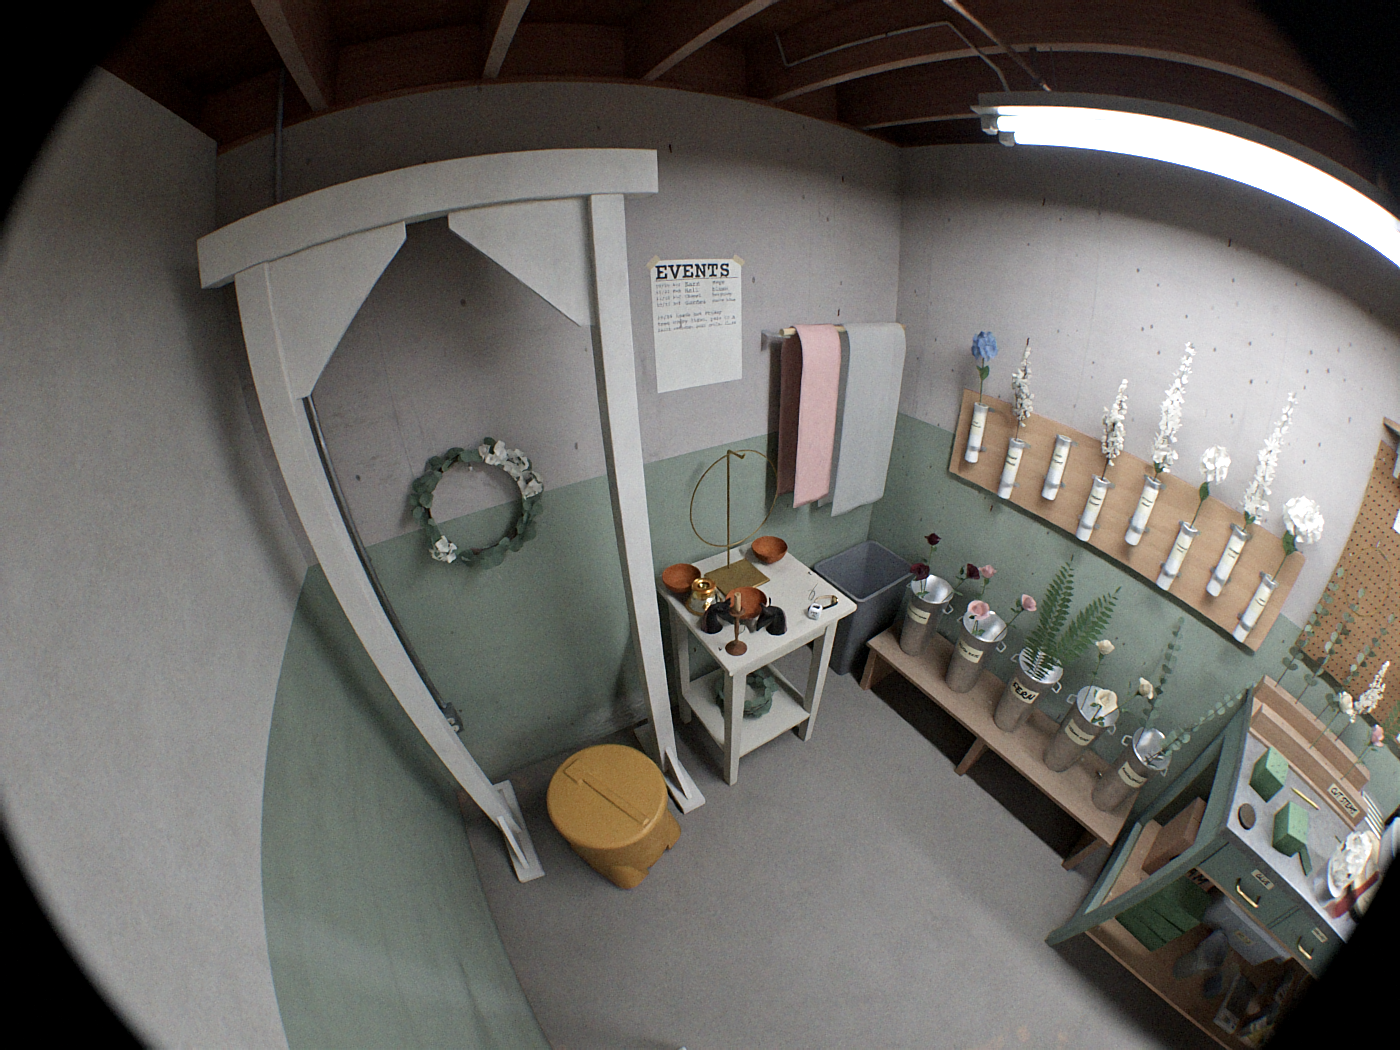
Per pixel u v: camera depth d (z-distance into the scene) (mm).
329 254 505
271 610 658
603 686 1645
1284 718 466
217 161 374
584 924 1105
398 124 595
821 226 1248
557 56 760
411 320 837
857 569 2092
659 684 1344
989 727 1389
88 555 182
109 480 232
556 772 1232
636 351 1160
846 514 1940
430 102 603
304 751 591
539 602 1345
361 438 883
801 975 945
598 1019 818
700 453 1413
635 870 1197
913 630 1670
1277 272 366
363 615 783
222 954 137
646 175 696
